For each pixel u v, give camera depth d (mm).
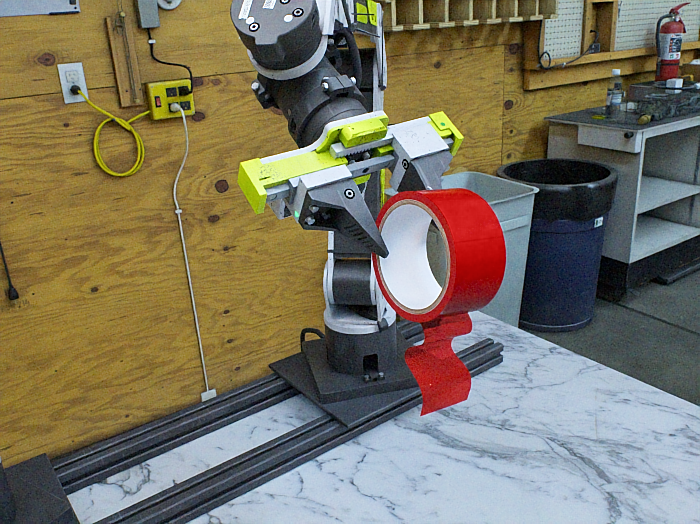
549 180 3055
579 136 2942
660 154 3324
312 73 505
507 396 857
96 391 2254
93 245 2111
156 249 2237
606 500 670
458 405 844
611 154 2873
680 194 3065
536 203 2653
